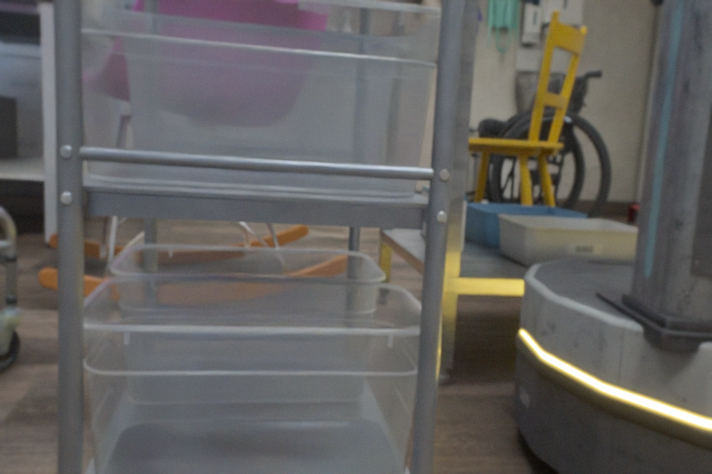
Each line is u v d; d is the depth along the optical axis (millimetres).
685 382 764
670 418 776
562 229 1411
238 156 490
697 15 734
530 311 1010
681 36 764
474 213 1754
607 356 830
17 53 3623
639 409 801
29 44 3436
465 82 1235
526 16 4609
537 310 975
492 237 1679
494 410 1207
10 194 3789
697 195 742
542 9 4623
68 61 456
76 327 483
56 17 452
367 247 2869
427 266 522
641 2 4799
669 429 777
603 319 835
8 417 1062
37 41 3440
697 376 754
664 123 791
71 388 487
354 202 521
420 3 4446
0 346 1225
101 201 491
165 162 480
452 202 1263
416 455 542
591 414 854
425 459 540
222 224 3259
